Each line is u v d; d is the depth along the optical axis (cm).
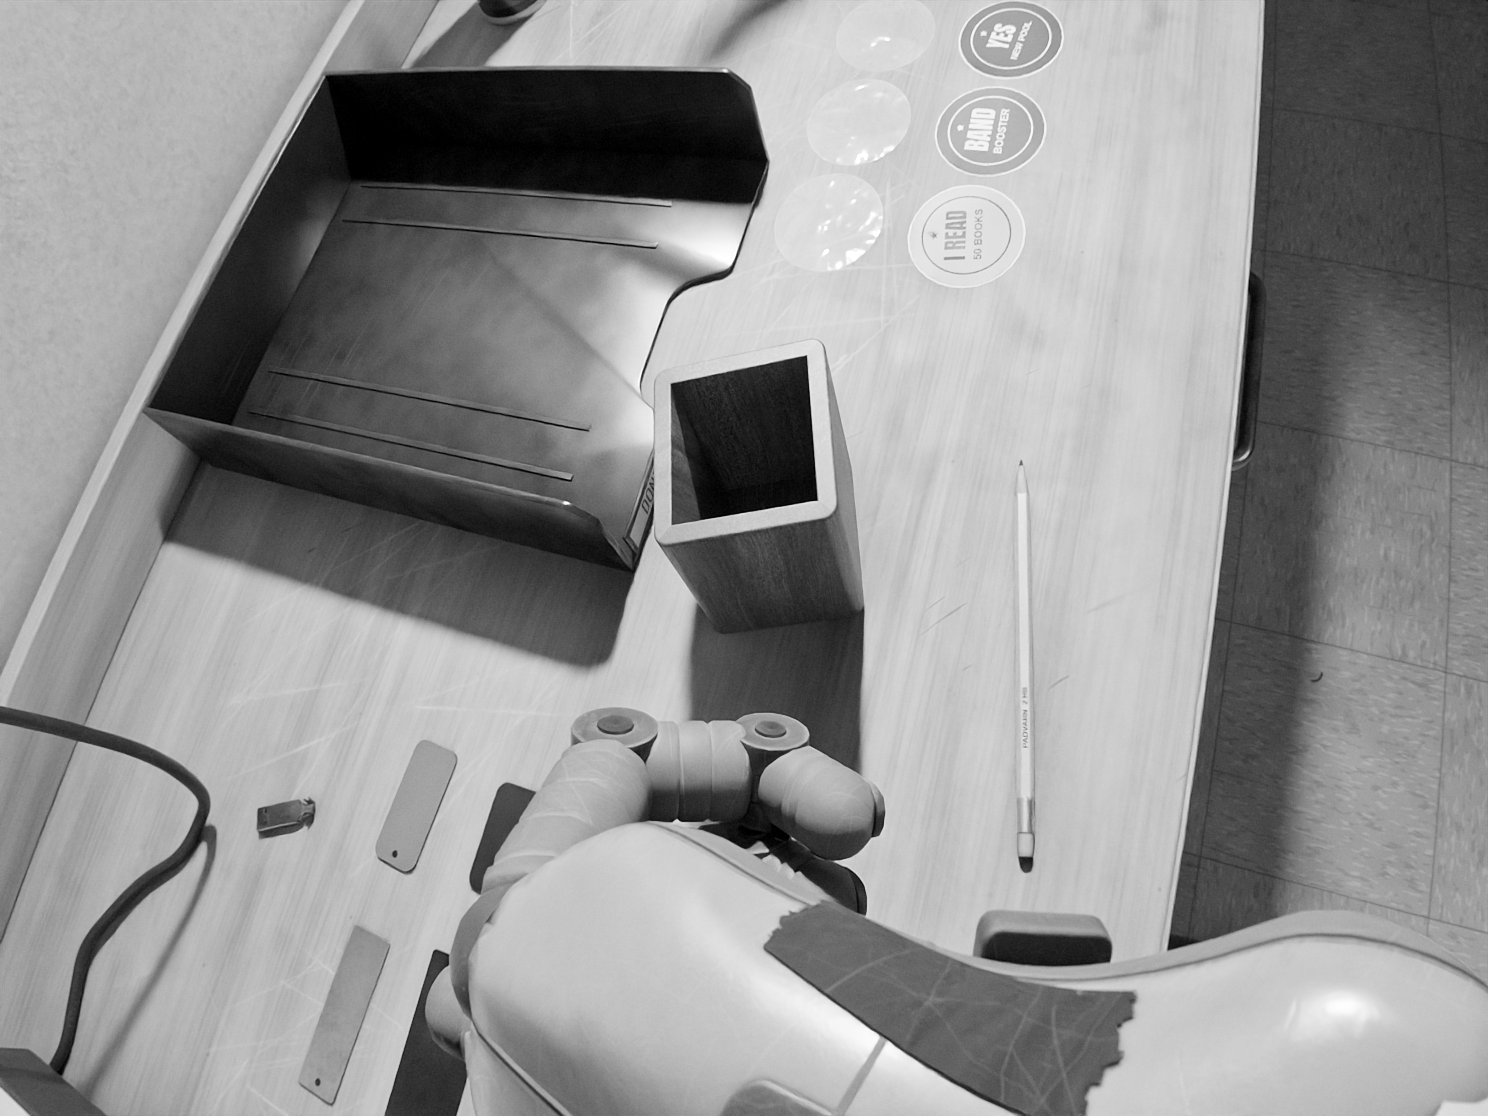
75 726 39.2
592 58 64.1
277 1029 44.1
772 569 38.9
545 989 9.4
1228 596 125.0
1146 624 40.6
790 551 37.5
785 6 61.0
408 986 43.2
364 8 65.0
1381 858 108.4
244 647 53.1
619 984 8.9
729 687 44.5
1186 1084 6.4
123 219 53.5
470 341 56.5
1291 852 111.7
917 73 55.8
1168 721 38.9
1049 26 54.5
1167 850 37.1
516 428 53.1
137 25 51.2
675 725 16.1
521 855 12.1
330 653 51.3
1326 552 123.5
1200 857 114.5
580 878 10.0
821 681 43.5
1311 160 145.9
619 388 52.2
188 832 48.6
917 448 46.5
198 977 46.2
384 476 47.9
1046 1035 7.4
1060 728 39.9
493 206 60.5
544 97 56.9
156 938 47.7
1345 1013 6.1
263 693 51.6
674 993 8.6
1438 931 103.6
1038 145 51.4
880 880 39.6
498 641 48.8
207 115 57.5
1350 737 114.4
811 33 59.4
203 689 52.9
